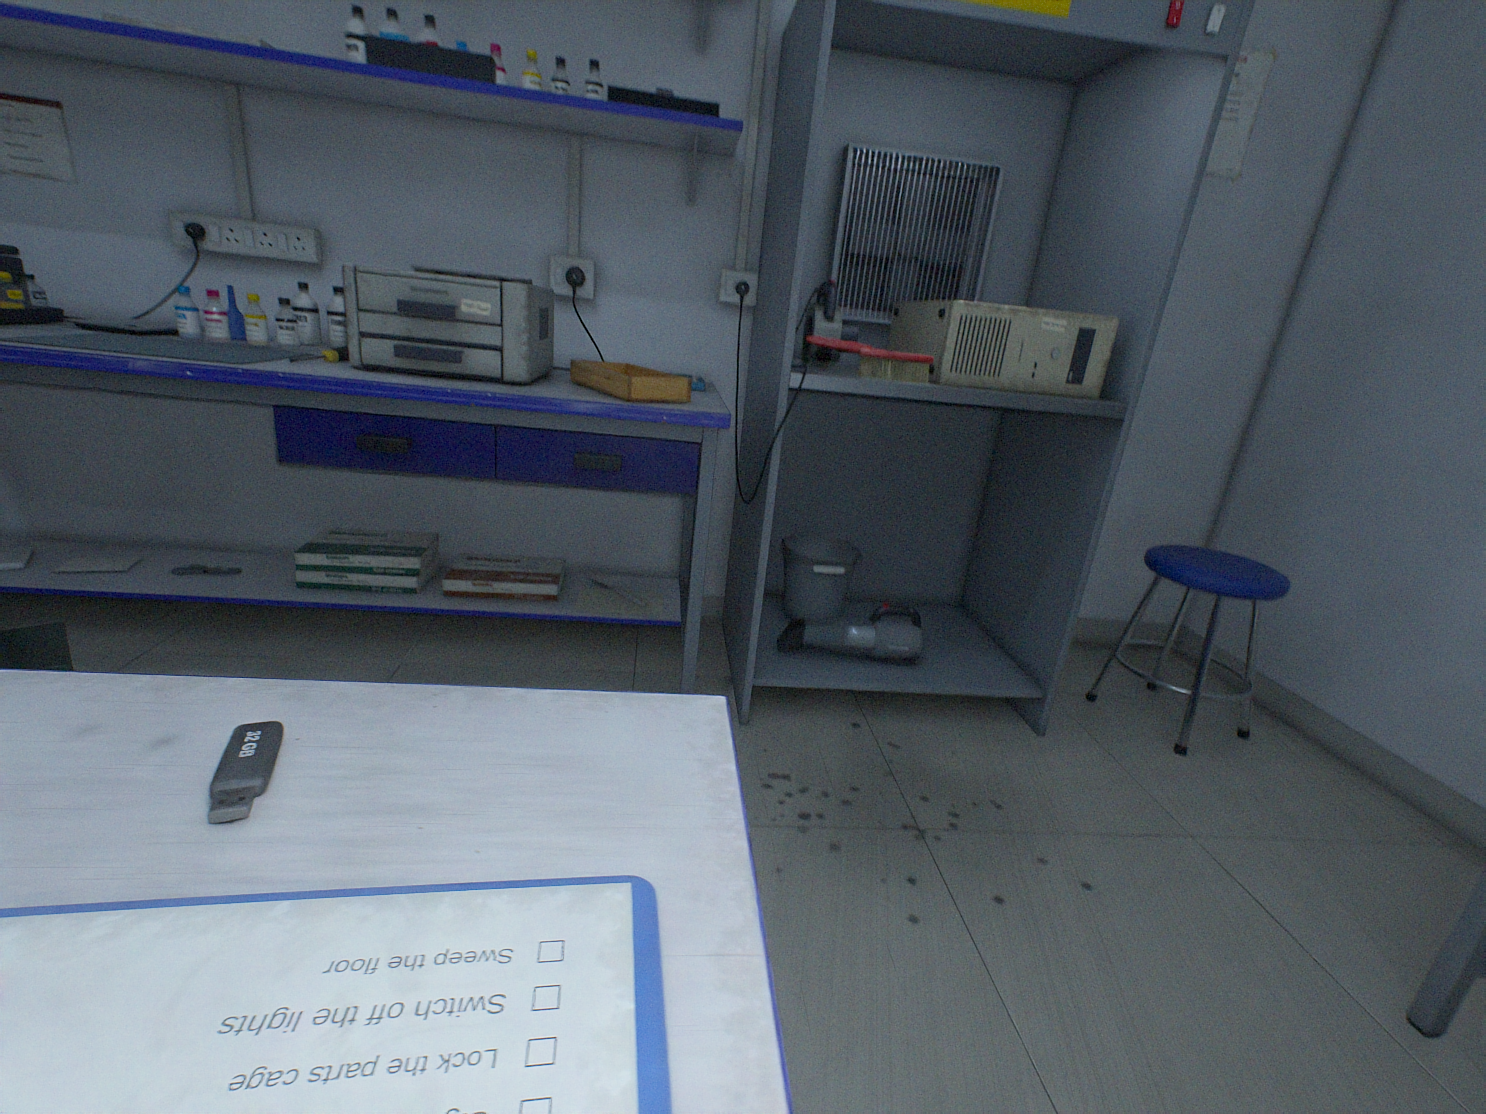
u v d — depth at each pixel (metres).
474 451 1.475
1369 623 1.864
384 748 0.313
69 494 2.006
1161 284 1.511
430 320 1.468
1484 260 1.671
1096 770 1.738
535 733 0.335
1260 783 1.763
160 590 1.781
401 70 1.523
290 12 1.702
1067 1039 1.060
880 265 2.004
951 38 1.677
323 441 1.441
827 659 1.883
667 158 1.872
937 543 2.283
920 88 1.857
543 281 1.940
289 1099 0.175
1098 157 1.767
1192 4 1.343
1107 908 1.313
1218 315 2.150
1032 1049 1.039
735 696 1.868
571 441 1.488
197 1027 0.189
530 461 1.493
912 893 1.295
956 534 2.279
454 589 1.908
